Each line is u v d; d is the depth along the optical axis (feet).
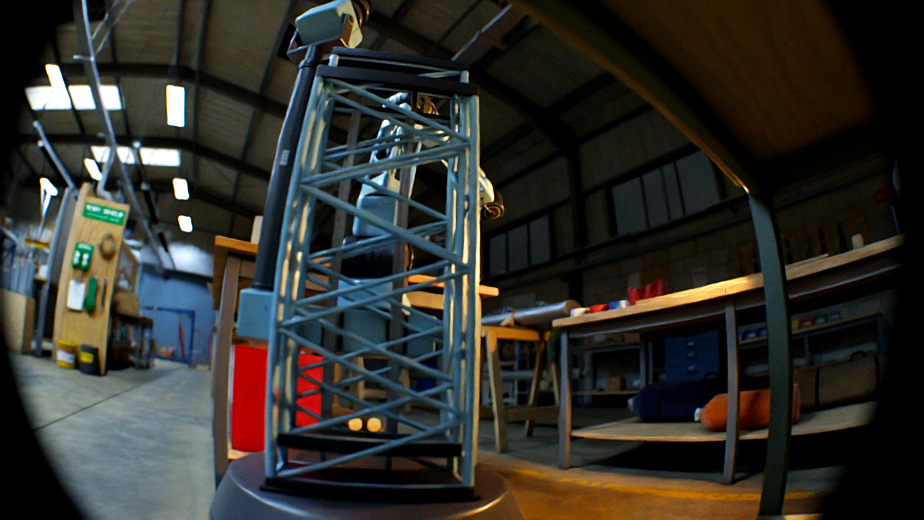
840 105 1.288
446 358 2.416
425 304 4.167
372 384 21.362
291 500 1.566
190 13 18.458
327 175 2.206
